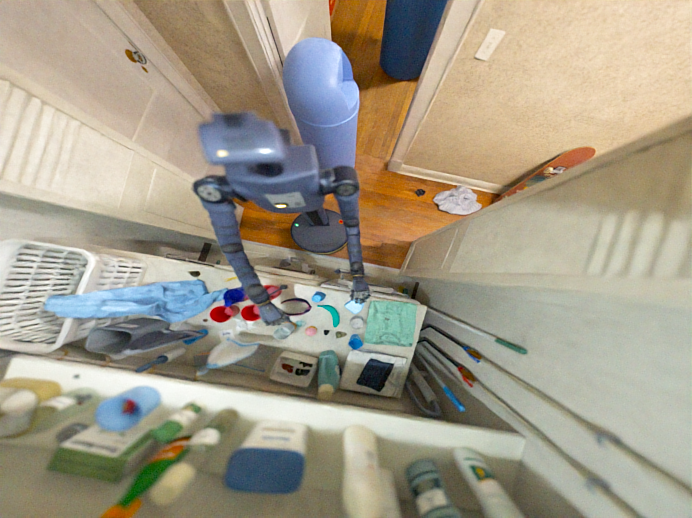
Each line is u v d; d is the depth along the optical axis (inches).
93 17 34.90
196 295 38.67
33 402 19.83
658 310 16.25
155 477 17.93
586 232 18.40
